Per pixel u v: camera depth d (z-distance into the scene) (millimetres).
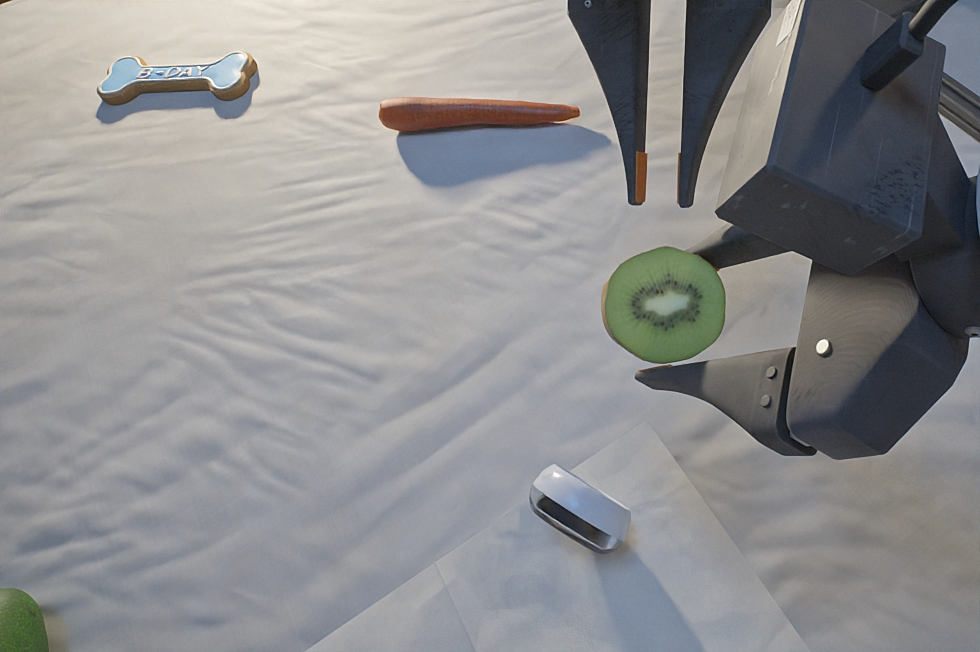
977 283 240
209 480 531
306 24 802
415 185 666
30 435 563
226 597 487
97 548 512
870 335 260
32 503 534
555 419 532
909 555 465
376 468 524
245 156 702
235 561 499
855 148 206
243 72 752
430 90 733
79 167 710
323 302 605
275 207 665
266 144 709
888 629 444
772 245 349
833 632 445
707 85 350
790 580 462
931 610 448
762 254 358
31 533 522
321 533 503
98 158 715
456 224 638
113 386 579
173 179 693
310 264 627
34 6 850
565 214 634
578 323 574
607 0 358
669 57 731
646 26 368
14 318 621
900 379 256
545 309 583
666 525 485
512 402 542
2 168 716
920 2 708
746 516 484
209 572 497
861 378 255
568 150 674
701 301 366
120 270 640
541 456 518
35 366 595
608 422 527
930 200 222
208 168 697
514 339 571
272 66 769
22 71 791
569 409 535
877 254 216
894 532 472
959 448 498
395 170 678
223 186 684
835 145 204
